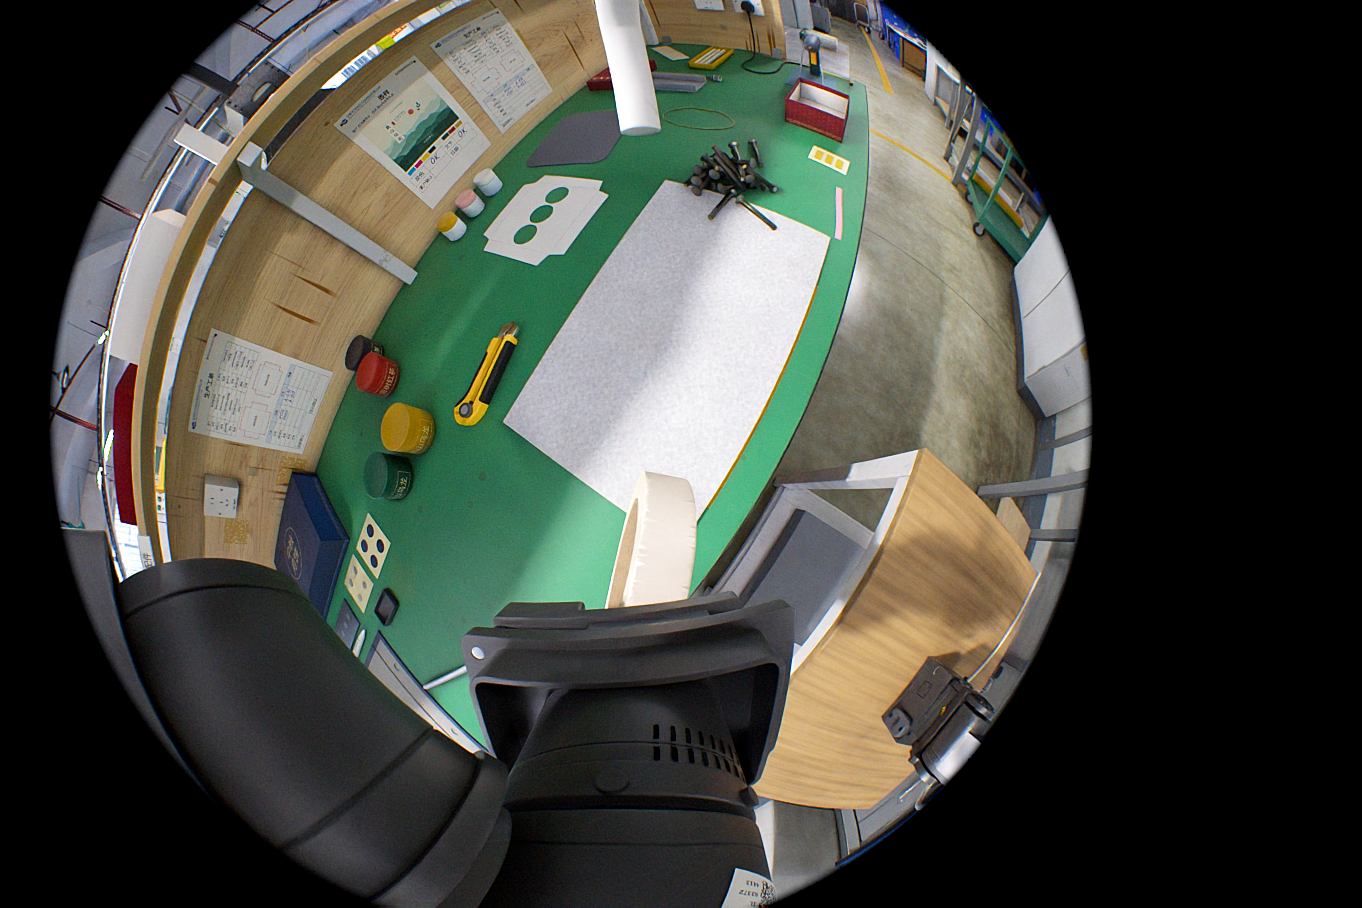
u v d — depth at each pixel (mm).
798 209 317
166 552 1644
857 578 231
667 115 437
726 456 310
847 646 196
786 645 68
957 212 572
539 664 73
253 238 291
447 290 531
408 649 423
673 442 334
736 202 344
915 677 127
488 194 549
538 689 80
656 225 392
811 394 289
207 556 379
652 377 357
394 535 472
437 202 543
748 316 325
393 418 440
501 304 470
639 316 376
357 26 90
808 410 952
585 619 97
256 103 557
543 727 54
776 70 352
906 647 155
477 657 85
